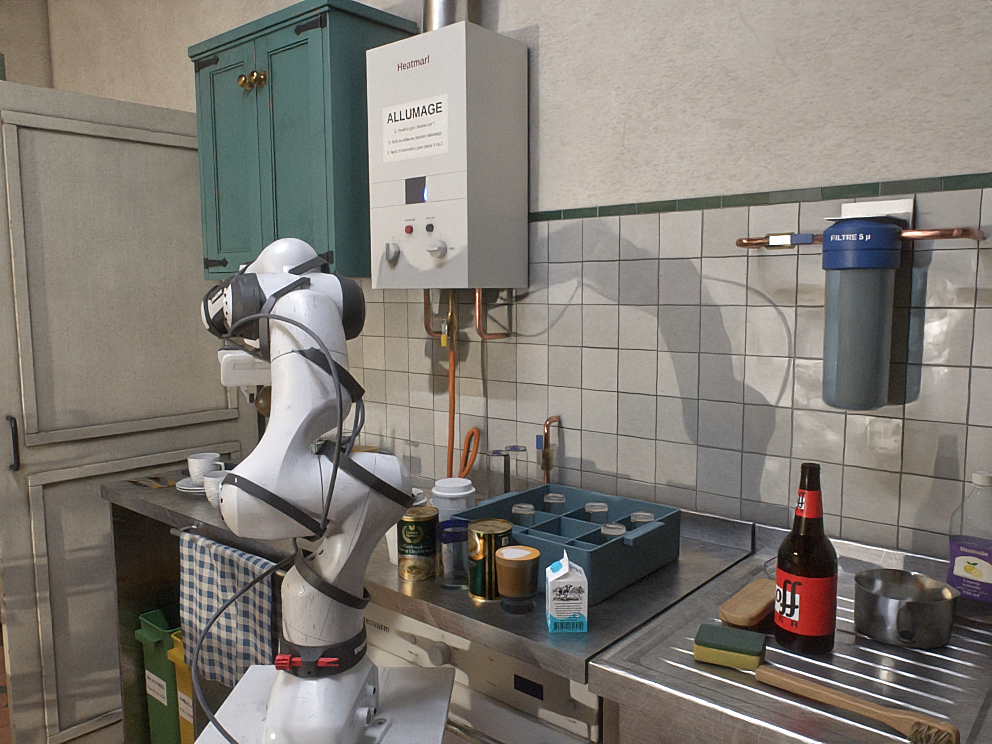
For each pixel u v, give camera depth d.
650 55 1.672
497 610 1.311
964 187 1.316
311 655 1.031
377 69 1.890
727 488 1.641
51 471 2.250
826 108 1.451
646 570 1.458
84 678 2.368
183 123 2.475
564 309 1.872
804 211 1.490
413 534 1.425
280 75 2.043
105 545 2.386
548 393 1.926
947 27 1.315
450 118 1.750
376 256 1.951
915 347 1.386
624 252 1.752
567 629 1.224
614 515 1.653
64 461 2.283
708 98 1.597
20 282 2.157
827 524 1.513
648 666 1.128
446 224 1.786
